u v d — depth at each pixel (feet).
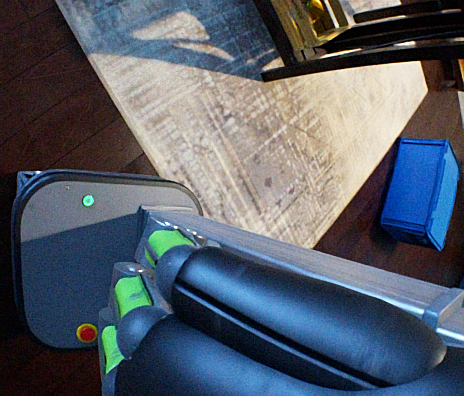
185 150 3.248
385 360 0.166
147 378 0.219
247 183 3.783
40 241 1.820
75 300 1.998
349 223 5.233
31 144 2.361
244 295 0.212
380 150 5.574
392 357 0.166
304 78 4.134
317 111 4.365
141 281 0.349
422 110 6.794
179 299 0.230
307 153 4.340
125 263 0.398
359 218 5.413
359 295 0.208
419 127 6.730
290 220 4.310
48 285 1.875
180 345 0.222
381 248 6.131
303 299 0.204
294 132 4.139
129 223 2.182
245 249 1.394
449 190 5.684
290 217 4.302
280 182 4.101
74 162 2.619
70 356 2.756
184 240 0.303
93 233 2.034
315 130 4.385
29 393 2.480
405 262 7.111
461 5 1.619
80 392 2.835
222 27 3.274
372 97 5.236
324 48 3.568
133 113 2.863
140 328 0.251
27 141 2.336
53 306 1.904
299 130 4.191
